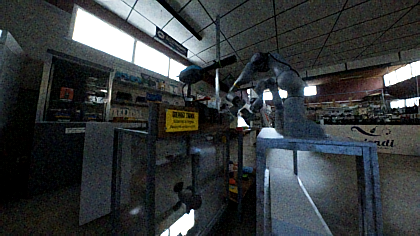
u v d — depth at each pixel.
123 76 1.939
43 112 1.108
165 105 0.431
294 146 0.467
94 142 0.817
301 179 1.453
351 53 3.081
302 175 1.567
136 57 2.382
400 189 1.147
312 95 10.035
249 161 2.229
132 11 1.959
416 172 1.532
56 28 1.418
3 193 1.017
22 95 1.199
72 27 1.558
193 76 0.723
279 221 0.592
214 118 0.679
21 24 1.197
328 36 2.496
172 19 2.156
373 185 0.346
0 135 0.940
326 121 3.409
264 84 1.318
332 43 2.721
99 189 0.818
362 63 3.338
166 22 2.222
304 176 1.534
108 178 0.865
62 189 1.135
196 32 2.448
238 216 0.851
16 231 0.667
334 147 0.403
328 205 0.963
